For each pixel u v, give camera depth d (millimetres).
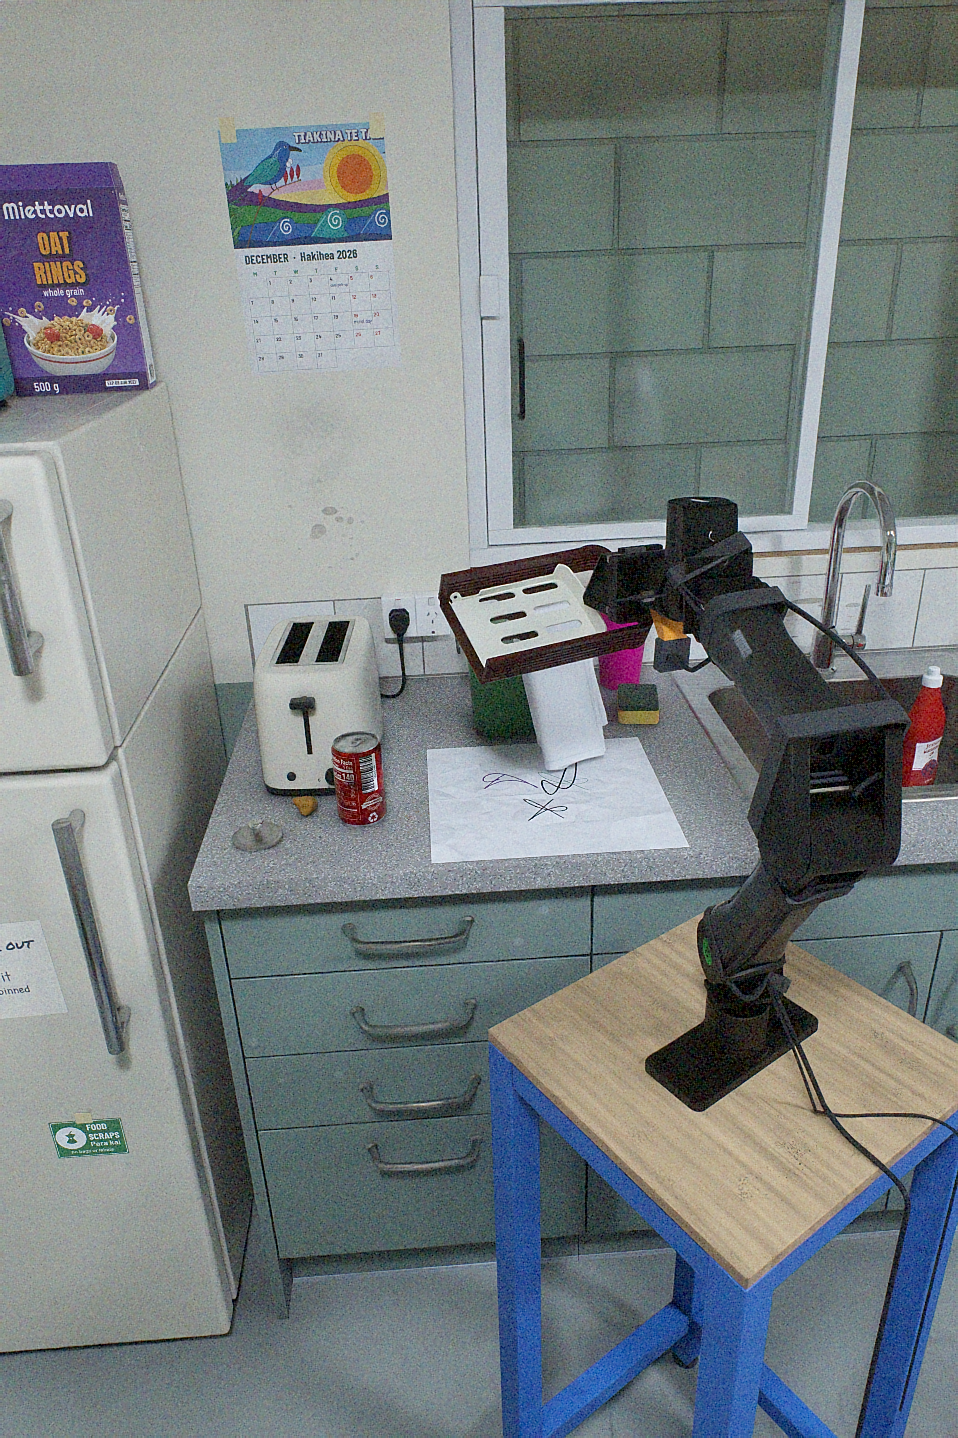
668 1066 982
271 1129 1484
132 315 1397
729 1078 966
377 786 1335
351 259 1515
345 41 1398
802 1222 834
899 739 722
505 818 1358
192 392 1584
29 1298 1534
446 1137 1508
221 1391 1563
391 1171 1532
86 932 1180
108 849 1204
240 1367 1596
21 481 1014
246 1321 1664
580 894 1332
